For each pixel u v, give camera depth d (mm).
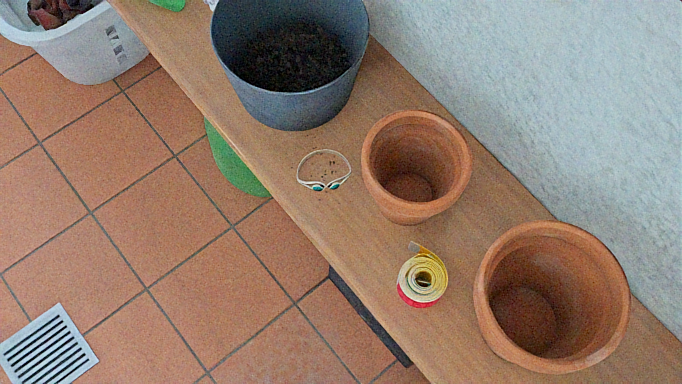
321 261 1320
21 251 1321
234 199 1369
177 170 1393
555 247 646
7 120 1434
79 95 1459
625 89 551
